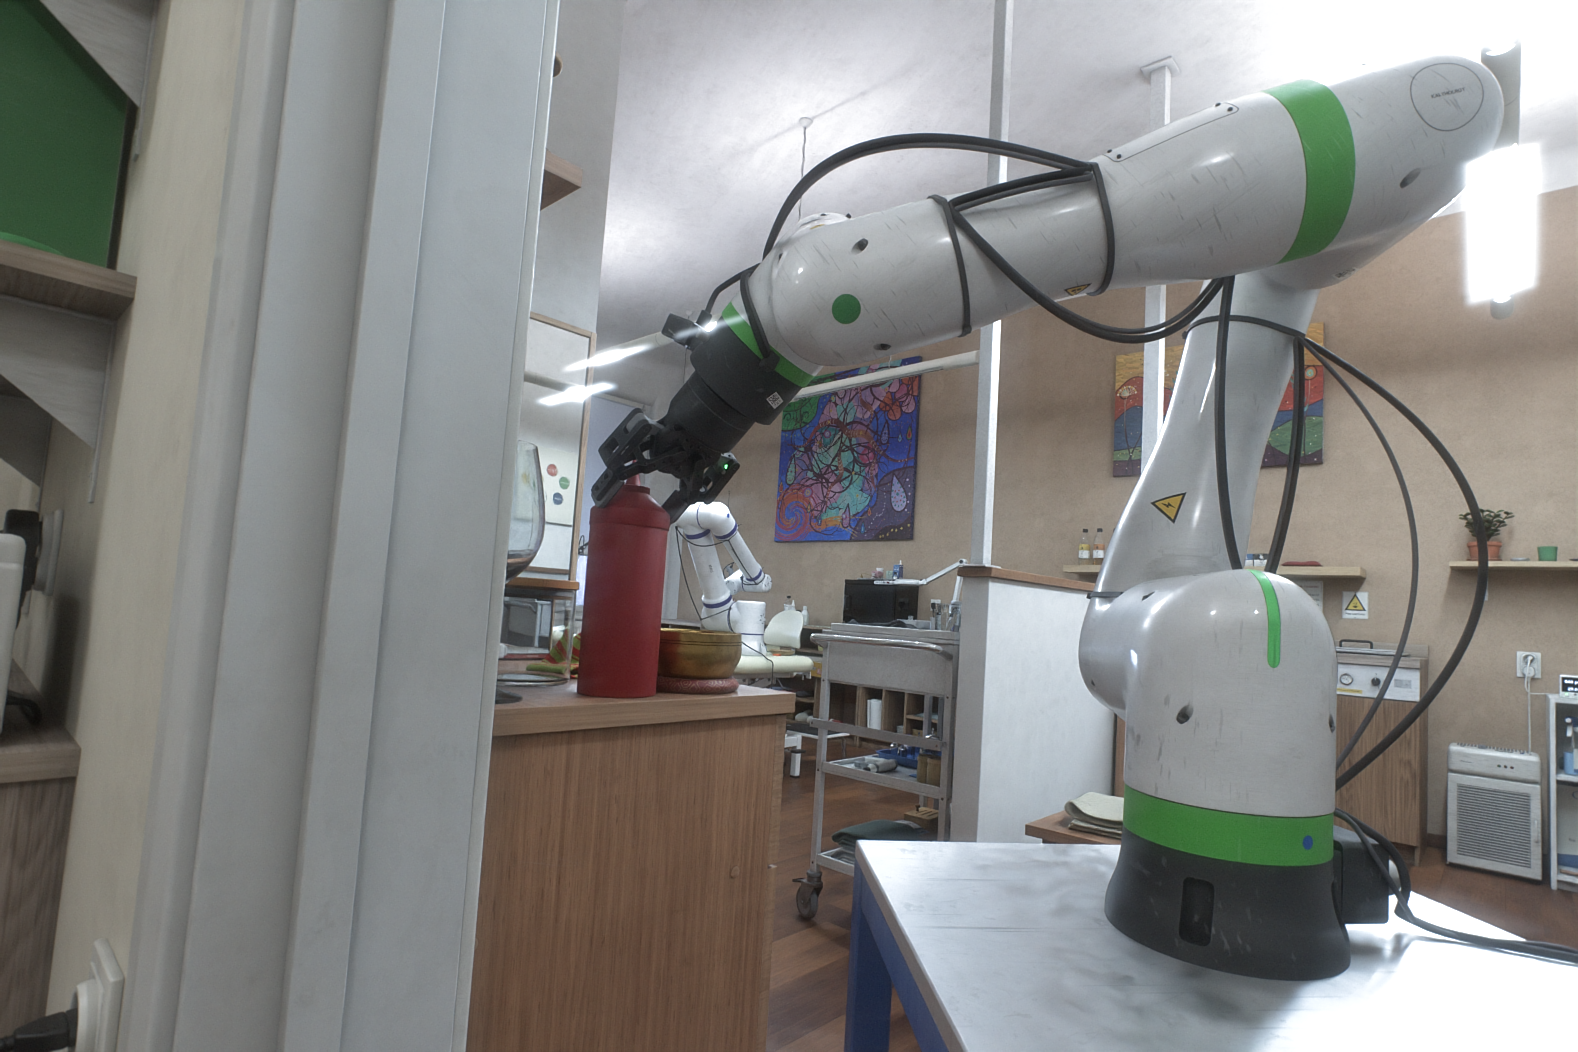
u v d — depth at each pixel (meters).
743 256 5.053
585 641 0.767
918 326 0.574
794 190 0.642
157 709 0.503
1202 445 0.715
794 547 6.429
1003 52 2.103
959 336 0.612
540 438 2.558
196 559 0.413
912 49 3.098
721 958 0.824
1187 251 0.561
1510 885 3.055
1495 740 3.475
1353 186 0.538
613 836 0.725
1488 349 3.620
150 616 0.549
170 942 0.396
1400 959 0.515
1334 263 0.644
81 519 0.876
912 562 5.649
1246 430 0.712
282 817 0.428
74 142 0.852
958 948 0.494
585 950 0.702
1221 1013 0.428
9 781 0.674
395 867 0.471
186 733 0.402
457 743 0.500
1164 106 3.070
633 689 0.762
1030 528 5.068
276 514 0.426
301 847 0.428
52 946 0.702
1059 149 3.697
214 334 0.428
